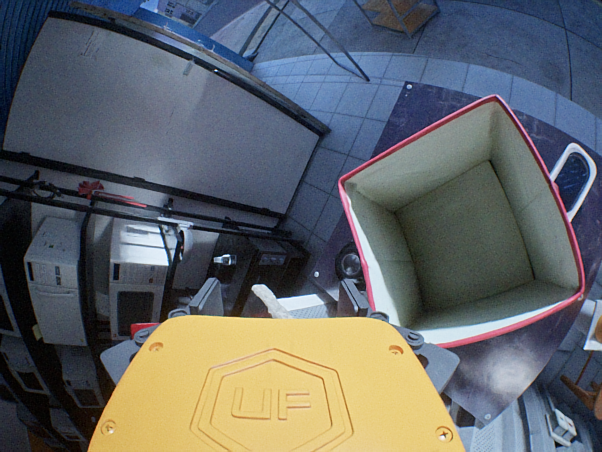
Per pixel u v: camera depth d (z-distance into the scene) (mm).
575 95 441
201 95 1059
